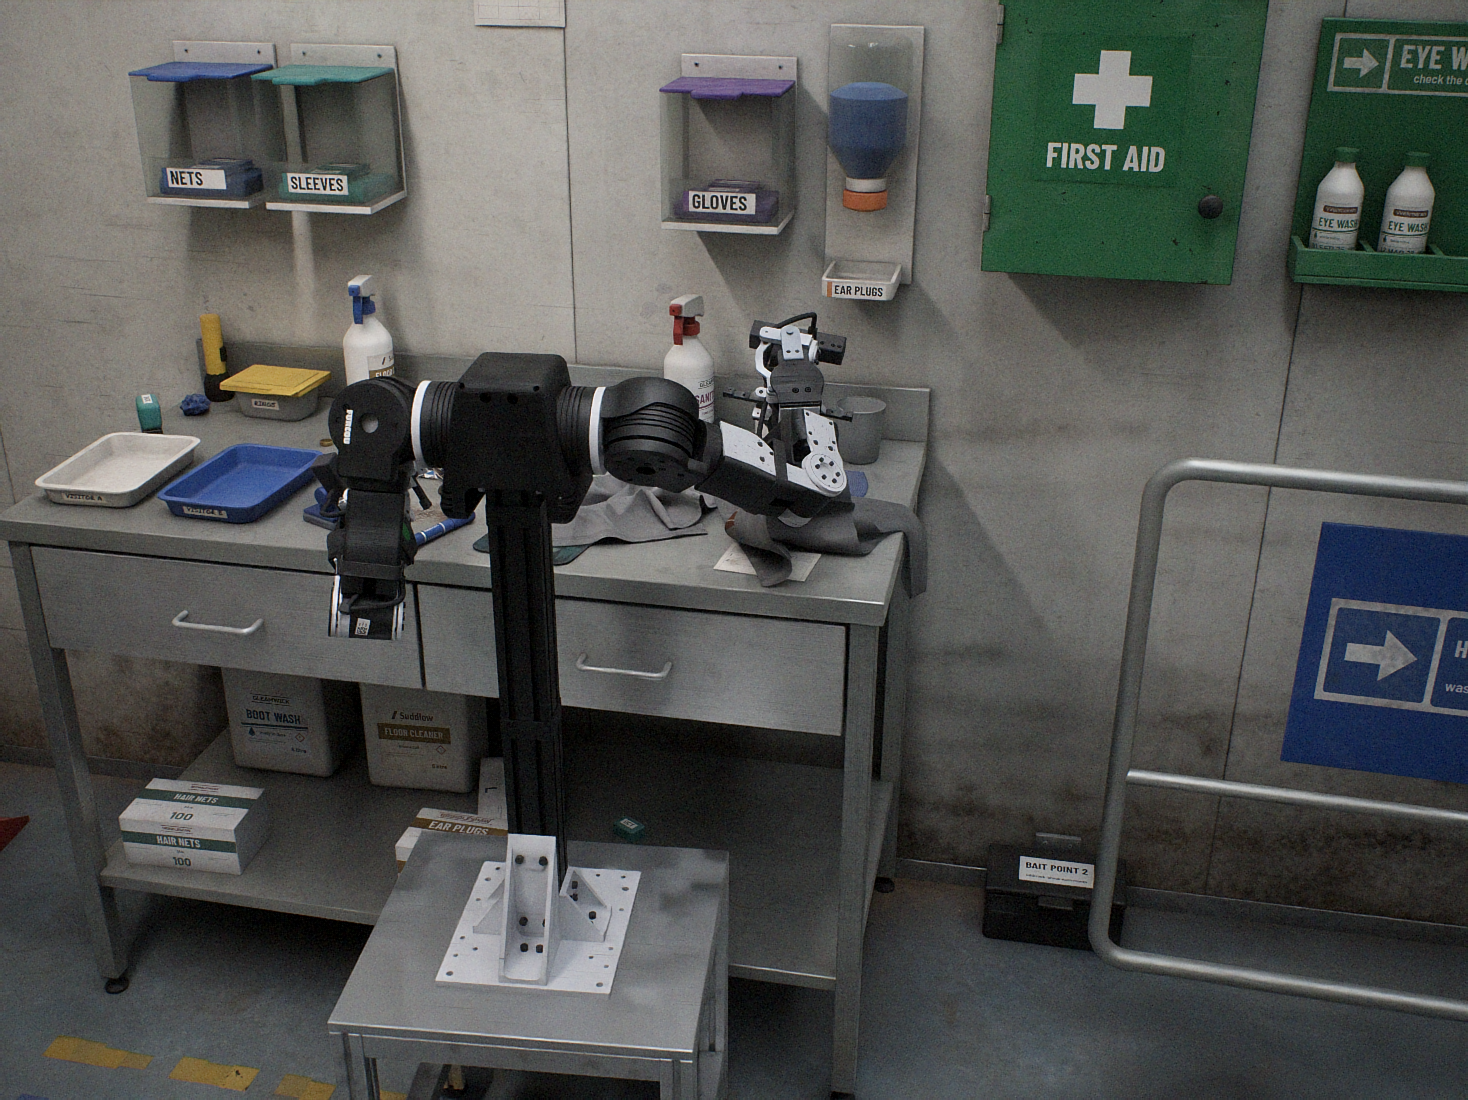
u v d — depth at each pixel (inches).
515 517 68.50
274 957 105.55
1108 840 92.50
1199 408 95.58
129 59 100.55
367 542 67.71
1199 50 81.72
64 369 111.24
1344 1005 101.57
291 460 94.03
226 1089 94.21
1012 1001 101.93
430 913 80.58
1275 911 108.88
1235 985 94.51
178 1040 98.06
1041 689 105.70
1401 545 81.48
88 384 111.34
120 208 105.08
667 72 93.85
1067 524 100.45
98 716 123.92
